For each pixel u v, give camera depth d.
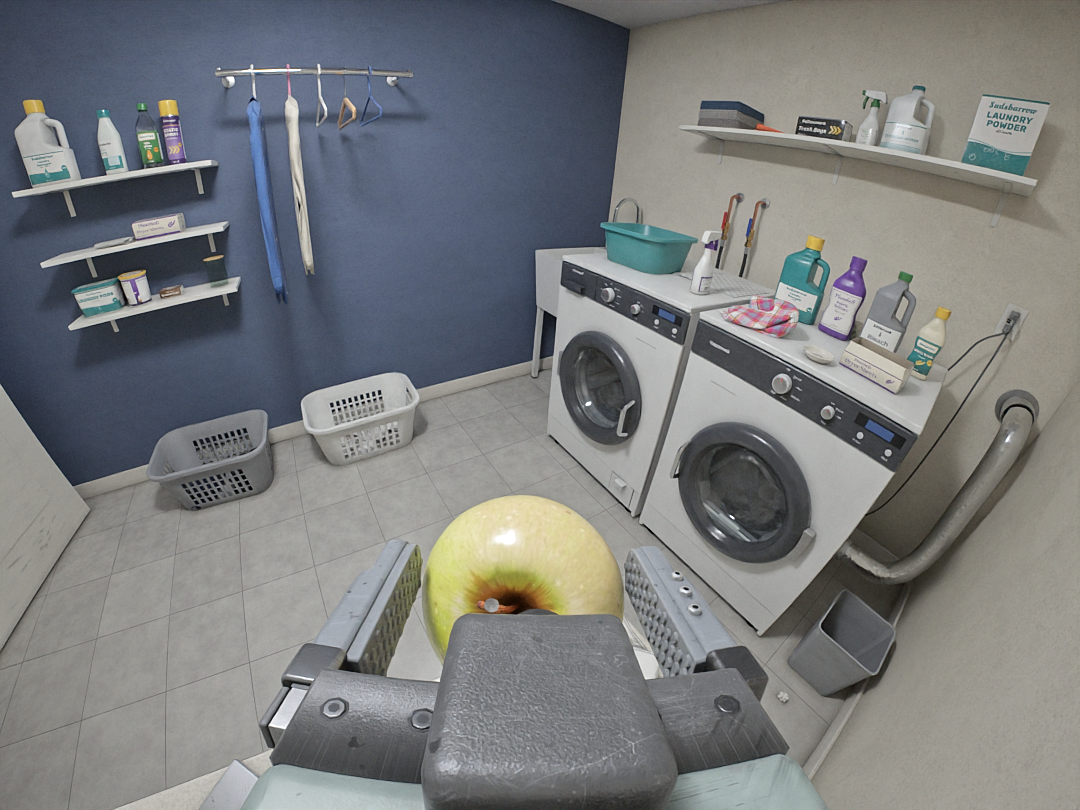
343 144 1.429
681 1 1.348
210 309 1.430
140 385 1.360
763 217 1.609
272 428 1.871
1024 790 0.245
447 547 0.123
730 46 1.405
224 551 1.311
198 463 1.609
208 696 0.861
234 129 1.152
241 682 0.925
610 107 2.020
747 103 1.461
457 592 0.110
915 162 0.914
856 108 1.109
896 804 0.417
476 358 2.440
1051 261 0.758
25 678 0.702
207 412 1.616
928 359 0.873
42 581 0.964
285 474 1.727
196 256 1.297
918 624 0.937
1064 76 0.576
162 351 1.369
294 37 1.091
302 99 1.238
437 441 2.057
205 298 1.396
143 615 1.006
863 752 0.648
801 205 1.441
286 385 1.818
